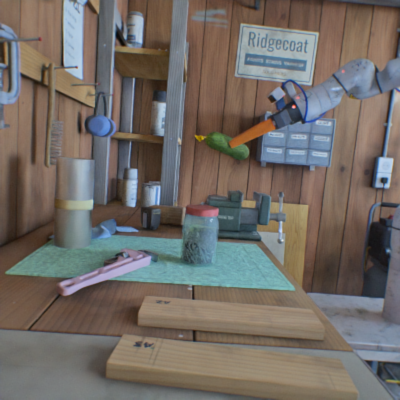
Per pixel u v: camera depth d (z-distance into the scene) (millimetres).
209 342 499
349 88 919
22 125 925
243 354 434
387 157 2305
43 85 1019
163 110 1678
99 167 1617
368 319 1010
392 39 2216
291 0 2175
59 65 1145
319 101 935
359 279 2402
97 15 1528
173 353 424
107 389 381
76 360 428
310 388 382
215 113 2246
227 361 416
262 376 393
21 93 907
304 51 2211
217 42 2194
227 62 2211
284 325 522
